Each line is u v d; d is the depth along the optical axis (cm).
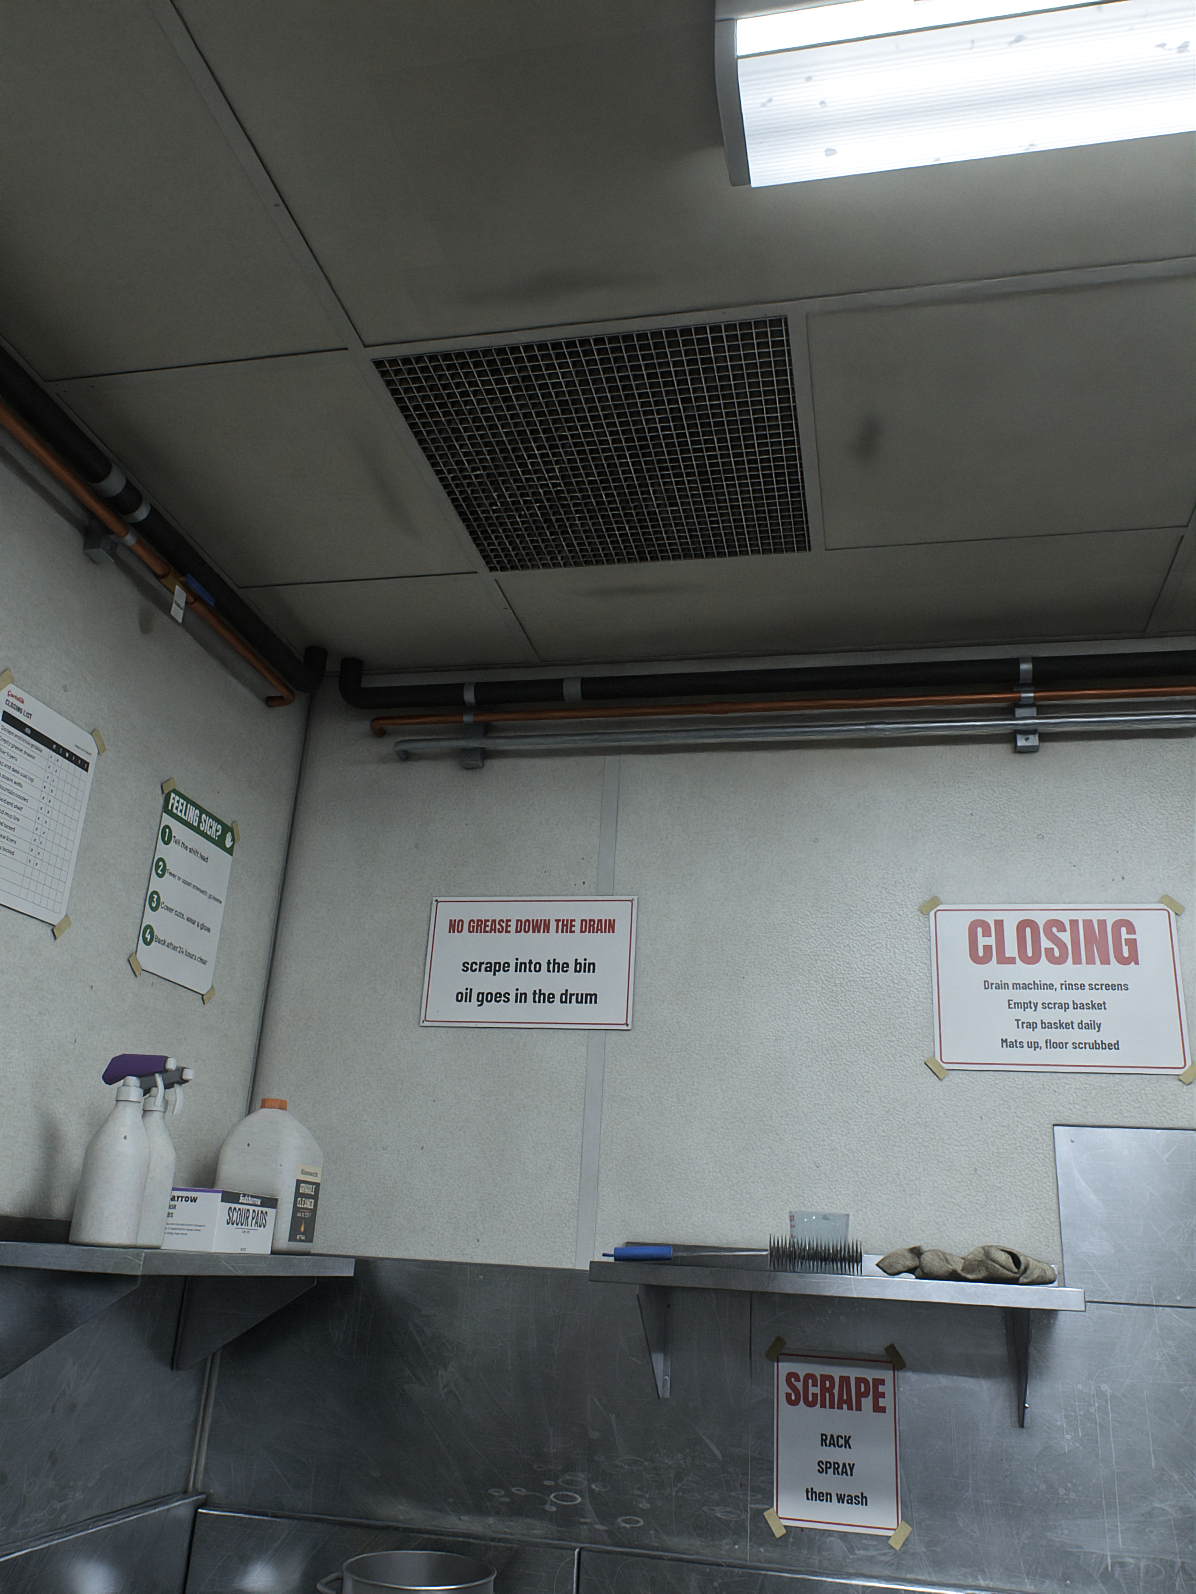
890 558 219.4
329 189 149.4
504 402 184.4
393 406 186.6
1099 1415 196.4
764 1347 210.0
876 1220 213.4
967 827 234.3
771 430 187.1
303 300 167.2
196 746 228.7
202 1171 227.3
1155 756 231.6
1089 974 219.9
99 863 199.3
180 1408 218.2
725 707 245.8
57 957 188.6
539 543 220.0
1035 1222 208.1
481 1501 210.8
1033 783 234.6
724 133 127.2
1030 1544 192.3
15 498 181.7
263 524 220.0
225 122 140.8
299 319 170.7
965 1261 187.5
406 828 259.2
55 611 190.1
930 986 225.4
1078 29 114.8
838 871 236.5
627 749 254.9
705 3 124.8
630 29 127.9
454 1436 215.3
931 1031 222.6
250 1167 214.0
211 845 232.4
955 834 234.3
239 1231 195.6
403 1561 202.5
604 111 137.2
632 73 132.6
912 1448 200.2
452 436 192.4
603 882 245.6
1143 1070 212.6
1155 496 197.8
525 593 237.9
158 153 145.8
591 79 133.6
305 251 158.4
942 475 195.7
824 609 237.4
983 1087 217.4
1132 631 238.8
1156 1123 209.6
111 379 184.3
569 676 263.8
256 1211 202.0
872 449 190.5
